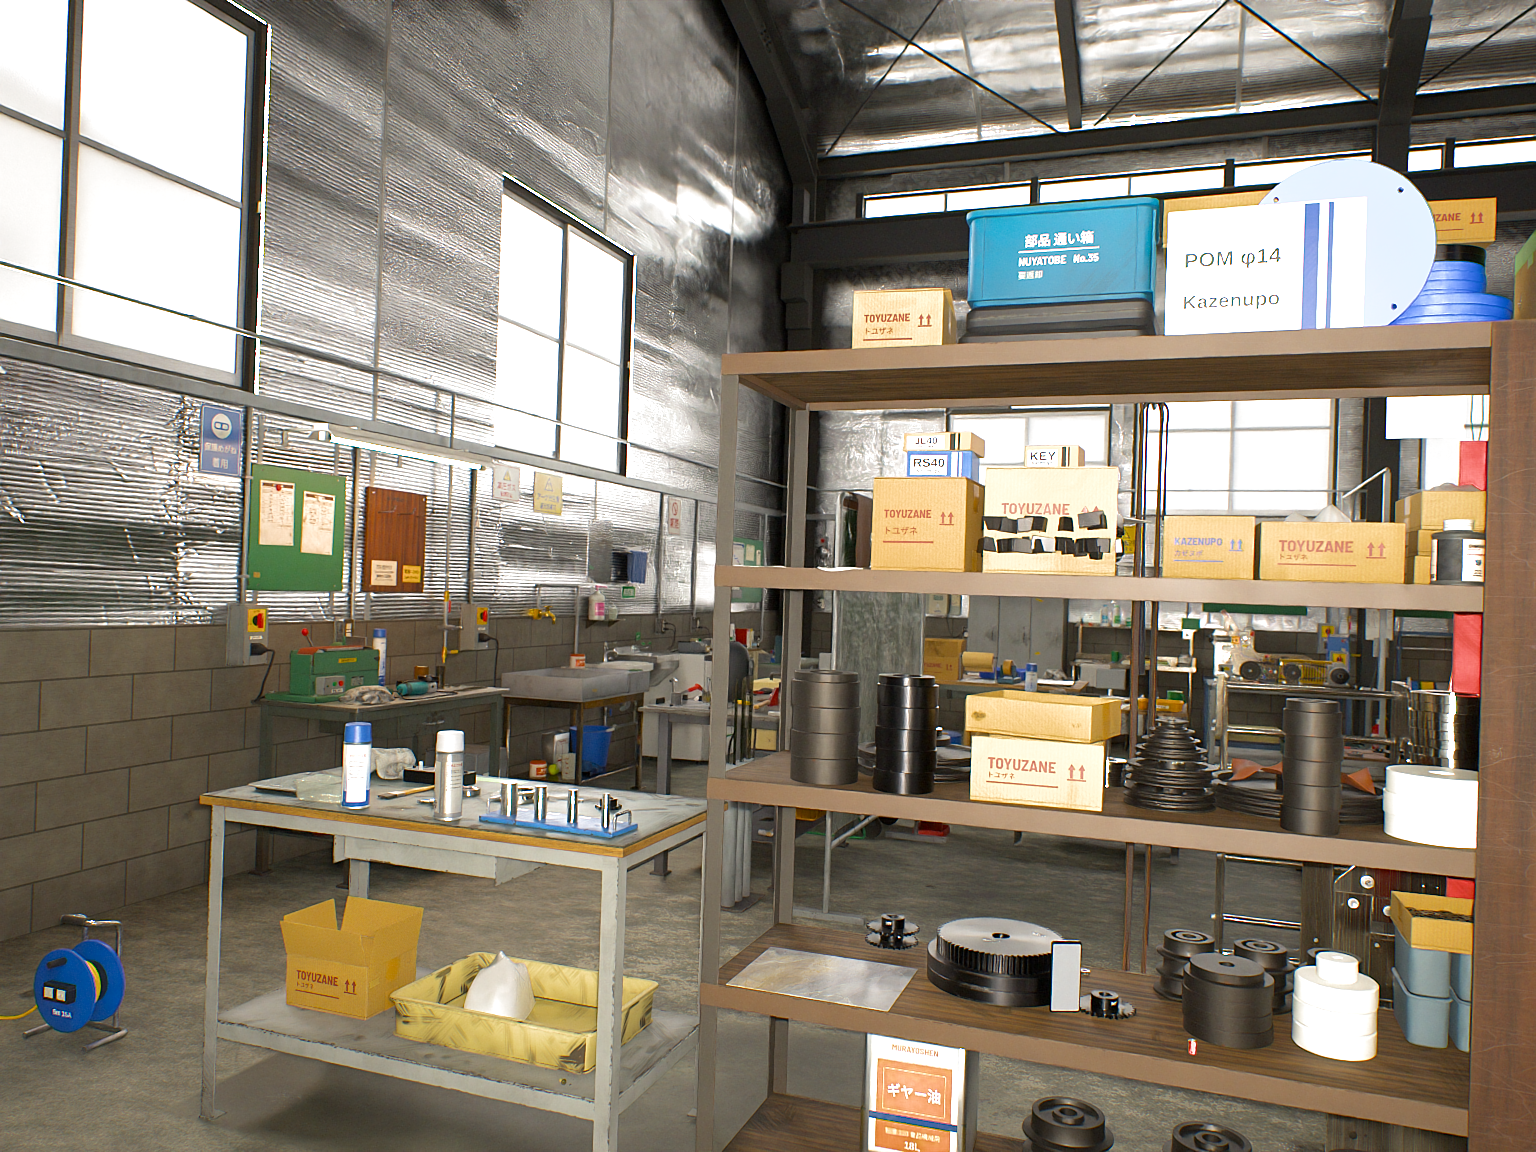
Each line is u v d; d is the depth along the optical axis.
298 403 5.637
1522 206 9.820
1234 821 2.264
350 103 5.920
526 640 7.656
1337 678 8.548
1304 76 10.623
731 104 10.730
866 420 12.379
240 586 5.325
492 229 7.147
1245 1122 3.145
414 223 6.433
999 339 2.518
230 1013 3.014
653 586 9.460
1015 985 2.488
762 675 10.606
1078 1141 2.565
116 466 4.691
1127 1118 3.145
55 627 4.458
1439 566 2.124
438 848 2.735
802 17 10.913
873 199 12.463
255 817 2.933
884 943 2.779
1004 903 5.300
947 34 10.856
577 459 8.344
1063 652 11.189
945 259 11.683
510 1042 2.771
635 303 9.006
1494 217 2.283
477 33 6.939
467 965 3.192
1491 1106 2.026
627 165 8.811
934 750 2.472
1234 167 11.170
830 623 12.480
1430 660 10.459
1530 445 2.023
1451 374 2.403
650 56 9.124
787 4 10.776
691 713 5.475
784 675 3.041
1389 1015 2.511
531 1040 2.750
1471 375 2.406
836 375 2.647
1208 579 2.212
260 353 5.398
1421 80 10.378
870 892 5.414
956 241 11.540
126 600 4.754
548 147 7.734
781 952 2.798
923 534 2.456
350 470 6.001
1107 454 11.549
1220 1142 2.524
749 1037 3.622
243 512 5.329
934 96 11.625
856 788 2.496
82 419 4.541
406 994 2.942
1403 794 2.144
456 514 6.882
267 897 4.994
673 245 9.629
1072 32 10.272
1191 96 11.015
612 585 8.783
